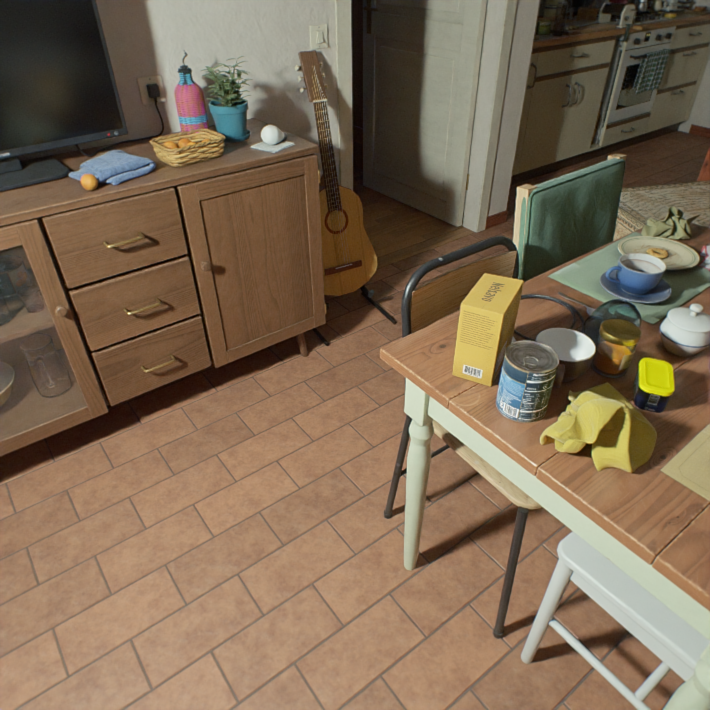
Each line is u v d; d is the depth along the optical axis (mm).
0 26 1432
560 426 901
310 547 1635
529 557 1606
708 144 4653
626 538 794
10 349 2002
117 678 1351
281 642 1418
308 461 1899
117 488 1811
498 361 1040
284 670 1366
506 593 1329
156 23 1811
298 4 2056
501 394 972
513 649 1404
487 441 1058
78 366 1715
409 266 2993
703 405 1003
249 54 2036
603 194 1561
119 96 1848
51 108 1586
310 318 2205
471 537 1660
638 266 1312
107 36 1748
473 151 3114
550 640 1419
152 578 1559
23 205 1463
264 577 1560
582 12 3880
